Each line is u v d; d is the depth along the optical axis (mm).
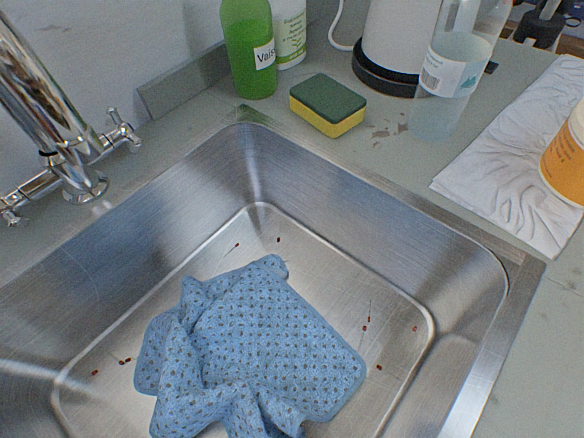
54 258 355
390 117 460
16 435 330
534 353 276
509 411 253
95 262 398
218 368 428
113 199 390
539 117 442
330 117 415
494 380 264
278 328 455
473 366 270
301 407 390
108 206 384
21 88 159
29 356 389
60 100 172
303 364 425
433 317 455
